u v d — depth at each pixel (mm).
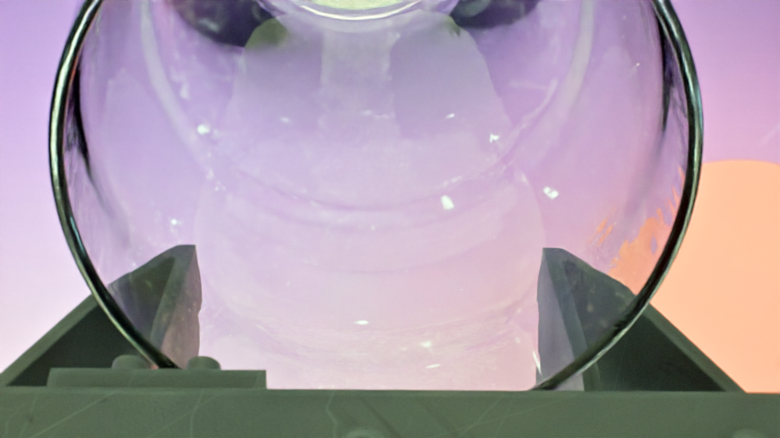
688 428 144
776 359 663
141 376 152
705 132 655
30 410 144
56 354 195
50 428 143
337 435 143
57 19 651
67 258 659
